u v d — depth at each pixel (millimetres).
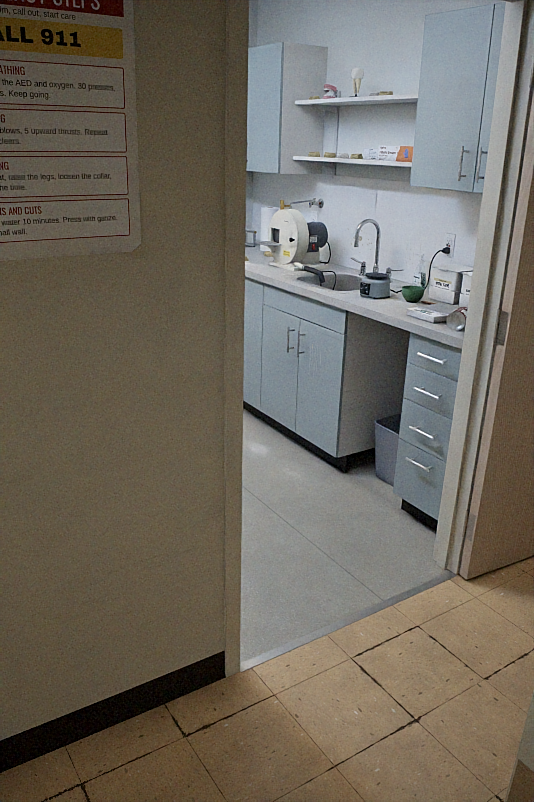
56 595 1647
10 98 1228
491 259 2186
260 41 4226
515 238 2104
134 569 1754
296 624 2319
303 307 3339
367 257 3735
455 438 2466
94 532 1648
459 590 2521
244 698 1995
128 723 1891
